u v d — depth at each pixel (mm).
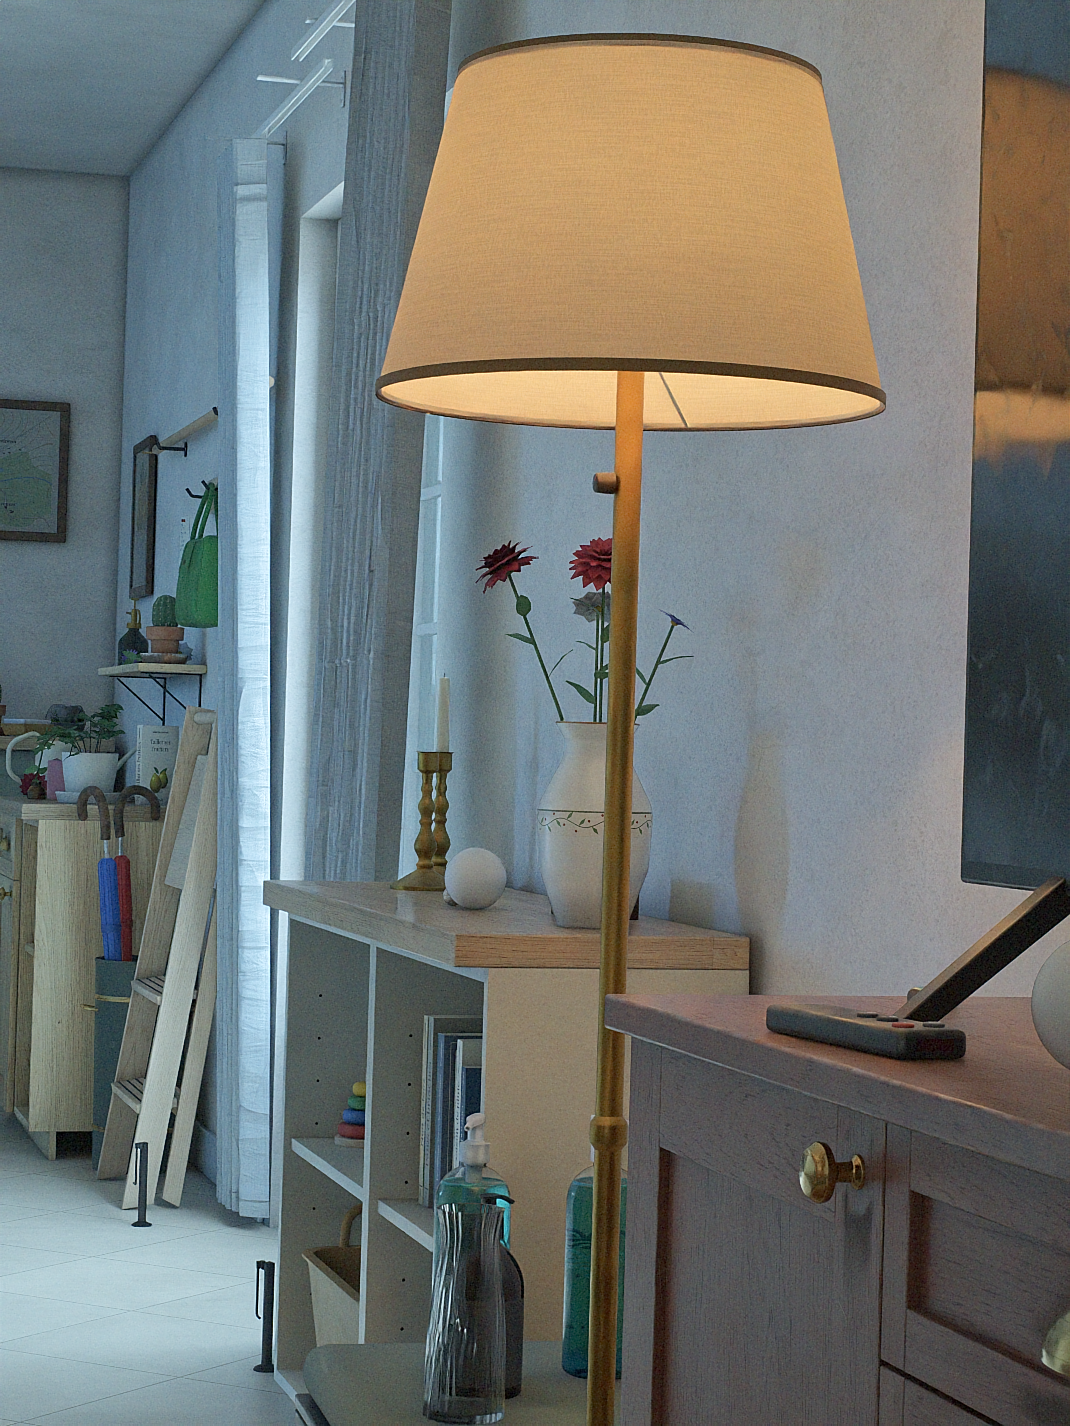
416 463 4653
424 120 4656
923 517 3027
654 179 2306
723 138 2327
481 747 4724
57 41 7310
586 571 3433
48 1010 7234
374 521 4755
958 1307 1555
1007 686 2022
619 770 2465
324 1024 4507
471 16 4942
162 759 7470
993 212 2070
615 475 2470
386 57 4882
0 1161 7191
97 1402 4623
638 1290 2054
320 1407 3134
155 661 7337
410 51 4706
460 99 2423
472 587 4813
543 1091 3371
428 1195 3843
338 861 4857
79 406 9013
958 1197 1541
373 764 4678
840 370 2351
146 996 6720
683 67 2331
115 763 7431
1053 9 1986
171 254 8160
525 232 2319
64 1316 5299
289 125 6510
